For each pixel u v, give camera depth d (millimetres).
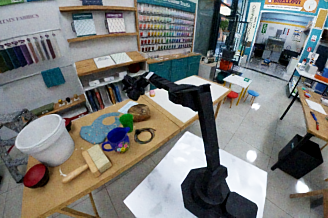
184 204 344
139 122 742
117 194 936
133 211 325
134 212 322
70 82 1651
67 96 1708
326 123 728
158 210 333
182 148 564
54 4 1073
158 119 771
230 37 3675
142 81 552
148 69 2218
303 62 3925
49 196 321
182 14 2519
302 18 5198
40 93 1378
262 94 2742
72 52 1498
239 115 1998
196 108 271
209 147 277
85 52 1631
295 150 837
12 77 1038
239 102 2386
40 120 463
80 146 553
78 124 697
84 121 726
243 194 361
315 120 777
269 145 1389
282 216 675
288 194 822
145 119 748
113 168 470
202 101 258
